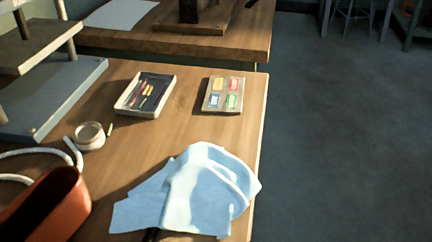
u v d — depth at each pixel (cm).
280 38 288.3
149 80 76.3
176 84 76.7
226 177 52.5
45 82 67.6
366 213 138.9
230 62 99.2
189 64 100.0
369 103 214.2
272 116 194.7
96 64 76.3
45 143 55.2
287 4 341.4
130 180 51.0
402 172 162.0
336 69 249.7
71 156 53.5
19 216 38.5
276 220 132.9
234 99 72.9
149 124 63.6
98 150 55.7
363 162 167.0
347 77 240.8
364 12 310.1
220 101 71.9
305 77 236.0
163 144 59.3
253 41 98.0
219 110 69.1
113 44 93.8
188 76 80.2
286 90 219.8
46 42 59.6
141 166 54.0
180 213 45.4
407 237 128.7
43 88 65.7
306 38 292.8
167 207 44.6
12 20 73.6
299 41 286.3
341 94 220.9
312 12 345.1
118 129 61.2
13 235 38.0
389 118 201.5
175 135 61.8
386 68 257.4
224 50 93.7
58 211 37.7
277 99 210.1
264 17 114.8
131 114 64.5
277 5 342.3
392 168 164.2
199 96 73.6
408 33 277.1
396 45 296.7
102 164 53.1
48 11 86.8
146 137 60.3
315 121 193.9
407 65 264.7
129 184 50.3
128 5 114.6
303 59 258.9
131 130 61.4
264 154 166.9
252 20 111.6
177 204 46.0
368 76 244.4
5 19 71.5
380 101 217.1
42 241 35.7
